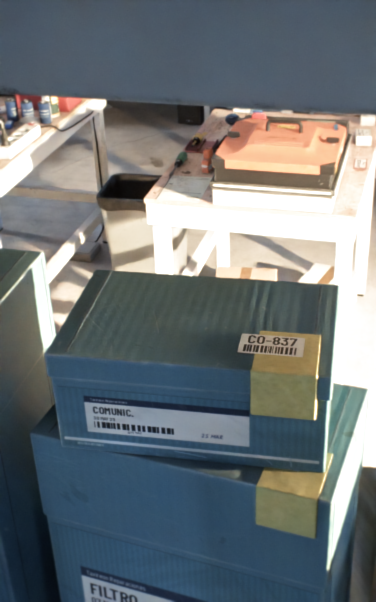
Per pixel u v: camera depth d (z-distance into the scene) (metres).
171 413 0.476
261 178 2.649
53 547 0.570
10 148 3.125
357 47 0.210
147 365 0.460
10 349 0.539
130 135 5.635
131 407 0.479
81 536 0.553
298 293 0.517
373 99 0.216
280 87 0.221
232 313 0.500
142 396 0.473
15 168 3.160
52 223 4.495
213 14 0.216
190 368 0.456
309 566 0.490
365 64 0.212
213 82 0.225
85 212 4.603
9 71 0.239
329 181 2.597
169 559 0.533
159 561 0.537
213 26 0.217
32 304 0.566
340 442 0.502
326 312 0.497
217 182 2.684
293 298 0.512
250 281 0.532
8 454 0.554
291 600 0.512
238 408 0.465
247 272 3.622
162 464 0.492
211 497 0.491
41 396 0.599
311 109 0.222
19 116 3.555
